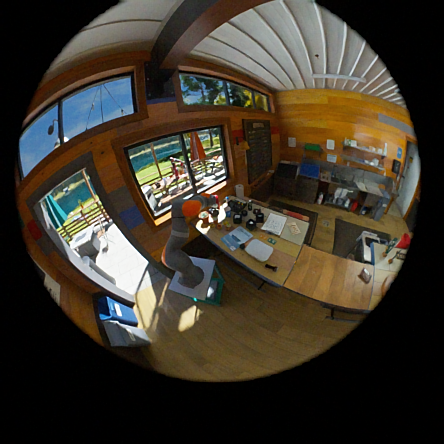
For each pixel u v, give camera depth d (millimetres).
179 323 668
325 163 2221
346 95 984
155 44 441
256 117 1985
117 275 1251
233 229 1170
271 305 813
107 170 678
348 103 1051
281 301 817
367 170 1183
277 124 2806
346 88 847
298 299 730
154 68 589
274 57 840
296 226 949
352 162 1545
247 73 1443
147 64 592
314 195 2244
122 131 704
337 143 1761
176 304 981
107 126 589
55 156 247
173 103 950
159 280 1375
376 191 874
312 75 992
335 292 225
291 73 1209
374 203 882
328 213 1937
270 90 2292
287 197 3003
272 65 1072
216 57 906
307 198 2426
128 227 869
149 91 741
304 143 2519
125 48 320
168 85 838
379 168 750
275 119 2666
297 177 2597
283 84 1816
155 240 1099
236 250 921
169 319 706
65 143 315
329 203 2199
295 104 2206
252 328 548
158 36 361
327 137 1932
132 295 948
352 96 855
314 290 352
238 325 635
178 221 755
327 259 514
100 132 557
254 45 648
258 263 751
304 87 1696
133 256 1821
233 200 1590
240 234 1081
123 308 530
